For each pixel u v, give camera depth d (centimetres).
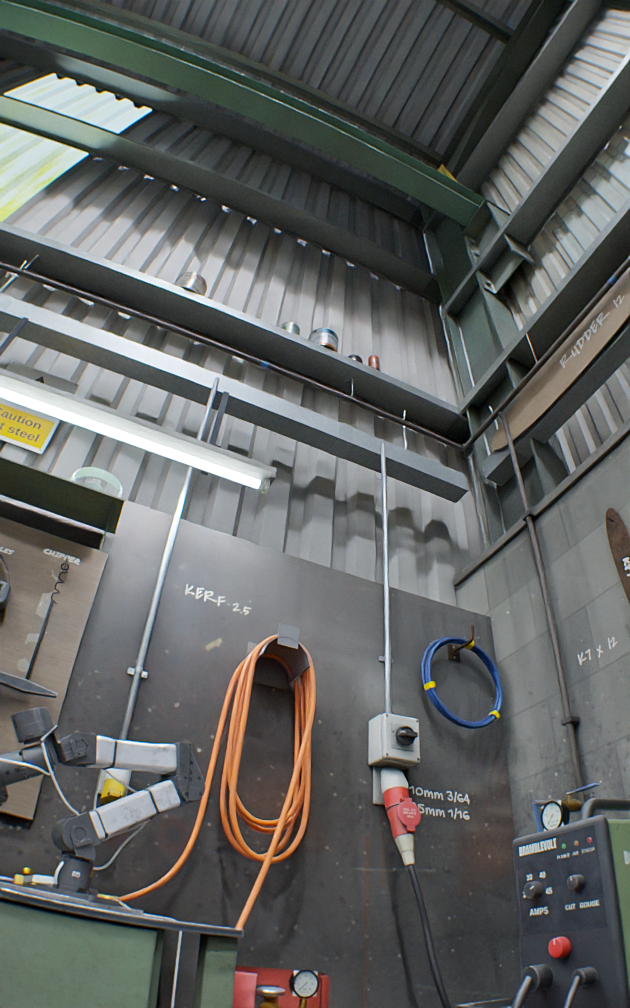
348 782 149.4
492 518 244.4
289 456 246.4
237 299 302.0
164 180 352.8
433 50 435.2
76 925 57.5
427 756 165.7
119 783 116.4
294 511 234.4
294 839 132.9
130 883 109.3
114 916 59.8
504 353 269.7
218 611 163.6
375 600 193.8
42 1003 49.8
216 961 63.0
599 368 203.5
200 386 218.0
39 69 401.5
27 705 120.2
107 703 132.5
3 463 139.9
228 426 243.4
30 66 395.2
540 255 302.5
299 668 155.0
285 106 310.4
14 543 141.9
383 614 191.7
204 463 175.7
